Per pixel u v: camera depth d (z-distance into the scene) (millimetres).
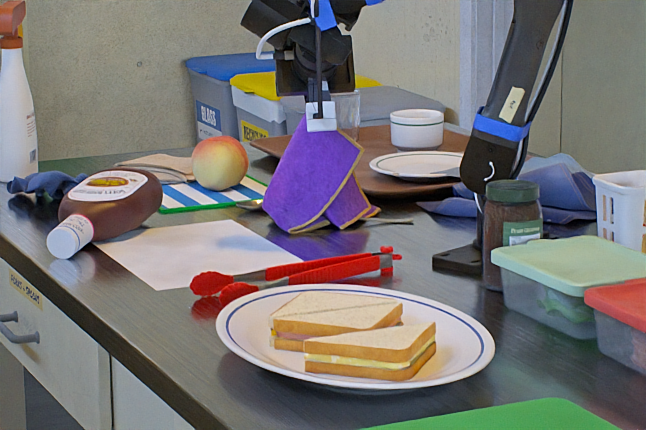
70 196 2536
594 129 6095
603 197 2331
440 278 2316
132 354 2073
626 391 1895
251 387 1924
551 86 6000
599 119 6095
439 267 2366
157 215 2658
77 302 2253
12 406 2987
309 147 2580
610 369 1964
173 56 6071
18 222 2629
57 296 2332
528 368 1971
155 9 6015
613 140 6132
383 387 1833
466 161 2375
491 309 2183
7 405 2984
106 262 2412
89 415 2377
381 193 2697
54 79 5933
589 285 2024
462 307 2193
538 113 6001
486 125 2356
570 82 6024
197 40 6092
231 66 5811
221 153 2756
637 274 2059
